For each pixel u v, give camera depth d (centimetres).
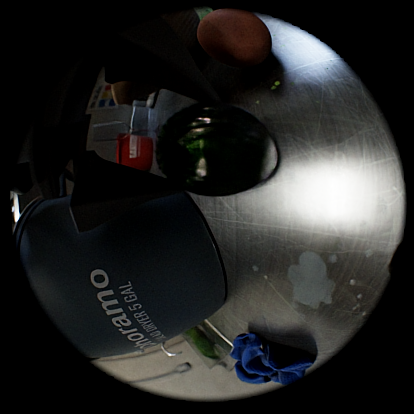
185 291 9.2
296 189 5.8
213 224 13.4
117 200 5.0
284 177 6.3
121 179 6.2
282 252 6.9
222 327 16.2
